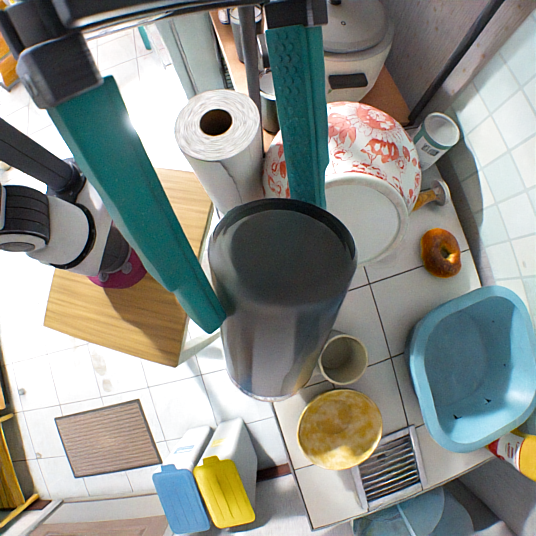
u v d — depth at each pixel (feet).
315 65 0.296
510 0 0.849
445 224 1.709
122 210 0.206
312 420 1.508
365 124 0.988
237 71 1.896
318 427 1.516
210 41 2.894
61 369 4.193
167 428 4.054
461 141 1.528
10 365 4.201
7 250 0.972
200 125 1.021
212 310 0.343
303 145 0.373
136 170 0.199
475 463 1.478
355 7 1.251
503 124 1.180
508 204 1.322
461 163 1.598
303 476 1.503
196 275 0.297
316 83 0.312
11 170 4.762
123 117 0.176
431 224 1.710
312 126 0.348
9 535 2.881
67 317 1.882
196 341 2.437
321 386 1.583
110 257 1.588
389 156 0.995
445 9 1.204
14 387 4.142
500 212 1.398
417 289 1.653
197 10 0.227
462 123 1.463
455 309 1.247
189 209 1.981
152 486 3.904
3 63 5.001
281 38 0.278
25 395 4.122
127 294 1.902
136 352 1.844
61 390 4.140
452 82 1.408
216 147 0.992
